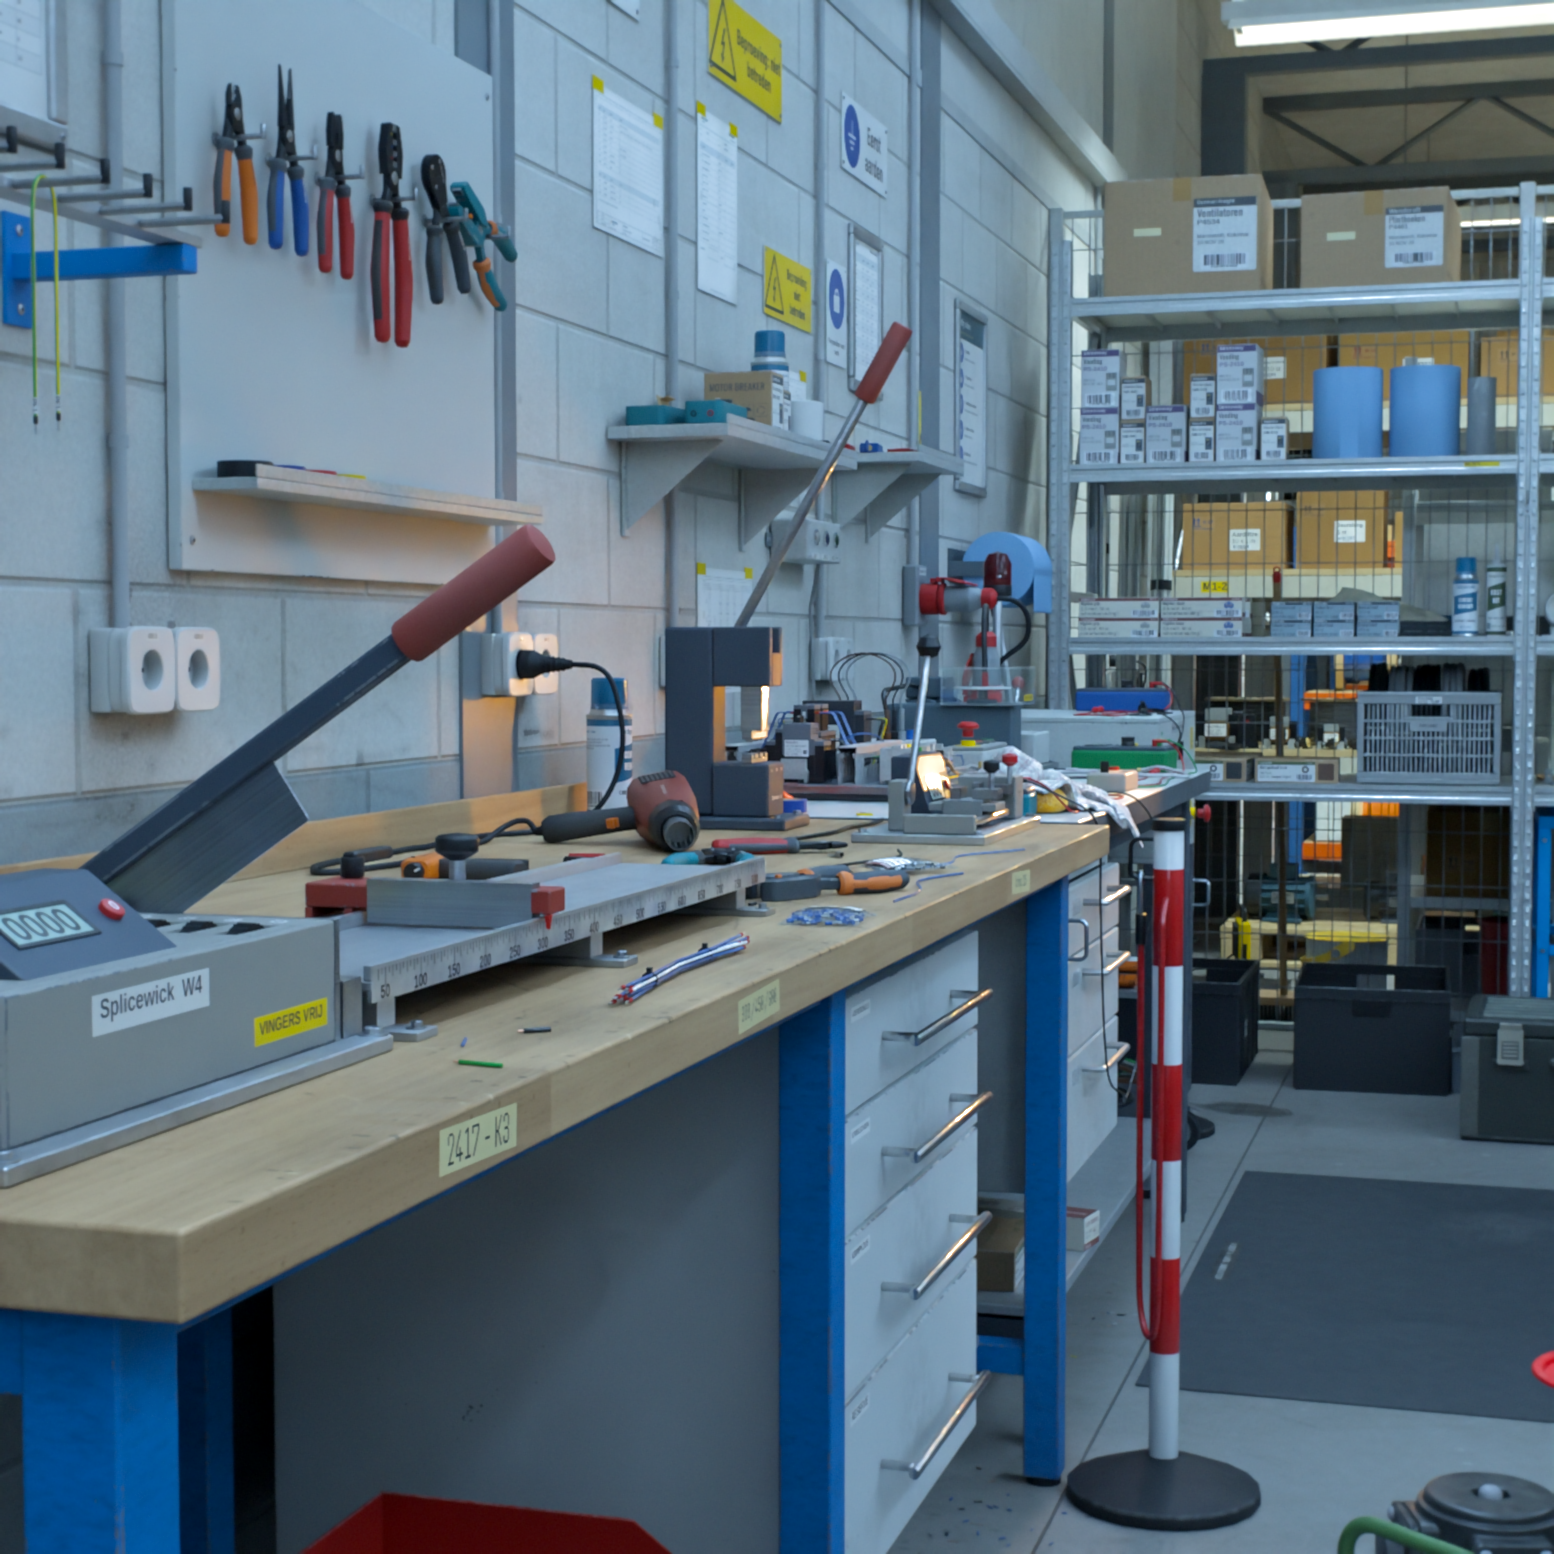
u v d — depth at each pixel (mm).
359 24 2763
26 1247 1021
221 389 2481
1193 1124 5445
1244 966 6763
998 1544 3075
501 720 3212
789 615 4501
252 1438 2612
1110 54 7859
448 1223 2365
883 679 5180
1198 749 8654
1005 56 6016
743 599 4220
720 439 3597
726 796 3222
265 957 1336
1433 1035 6145
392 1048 1445
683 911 2185
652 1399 2311
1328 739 8590
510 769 3243
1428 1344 3944
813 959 1899
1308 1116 5885
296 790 2684
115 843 1456
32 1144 1124
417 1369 2383
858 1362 2306
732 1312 2282
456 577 1380
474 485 3088
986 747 4320
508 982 1741
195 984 1264
